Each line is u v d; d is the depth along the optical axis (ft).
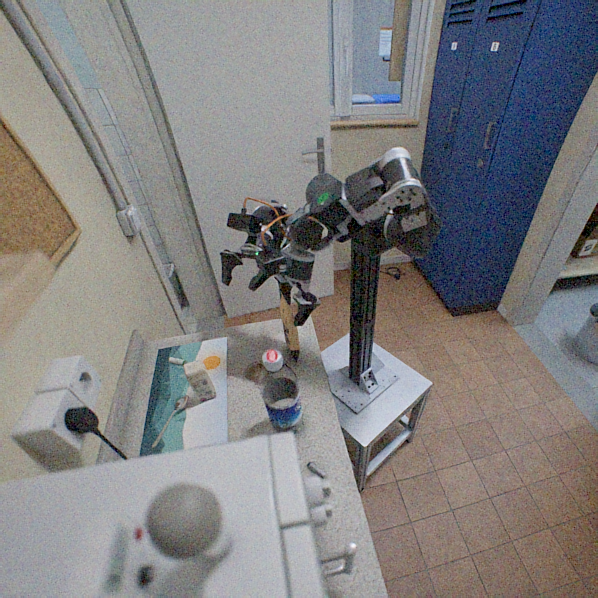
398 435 5.015
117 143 5.650
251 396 2.492
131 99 4.442
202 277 6.811
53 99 2.152
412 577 4.024
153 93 4.449
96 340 2.188
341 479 2.044
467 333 7.223
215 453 1.226
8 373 1.435
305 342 2.887
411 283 8.530
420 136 6.844
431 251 7.706
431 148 6.662
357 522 1.858
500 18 4.311
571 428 5.502
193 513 0.706
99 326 2.254
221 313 7.648
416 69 6.054
